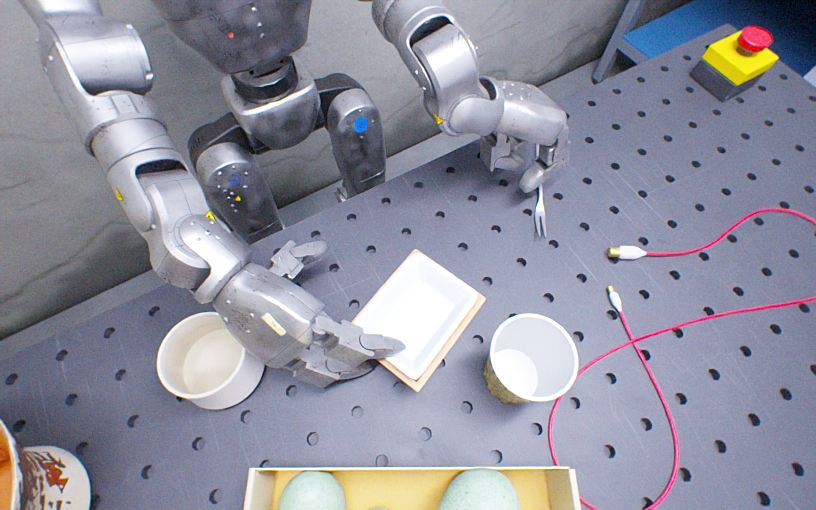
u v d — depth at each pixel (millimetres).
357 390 459
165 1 462
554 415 449
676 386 464
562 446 436
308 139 1287
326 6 986
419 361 434
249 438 436
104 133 347
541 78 1711
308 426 442
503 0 1269
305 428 441
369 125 762
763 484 423
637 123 634
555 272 524
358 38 1101
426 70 379
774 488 421
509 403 444
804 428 446
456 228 550
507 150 498
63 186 987
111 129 347
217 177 679
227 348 468
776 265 531
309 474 363
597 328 492
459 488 344
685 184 585
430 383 463
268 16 522
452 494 345
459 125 423
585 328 492
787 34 1546
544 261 530
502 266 526
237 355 465
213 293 351
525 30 1430
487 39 1364
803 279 523
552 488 407
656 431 444
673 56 700
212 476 421
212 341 467
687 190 581
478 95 414
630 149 611
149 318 492
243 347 409
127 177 345
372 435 439
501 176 588
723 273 525
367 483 418
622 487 420
